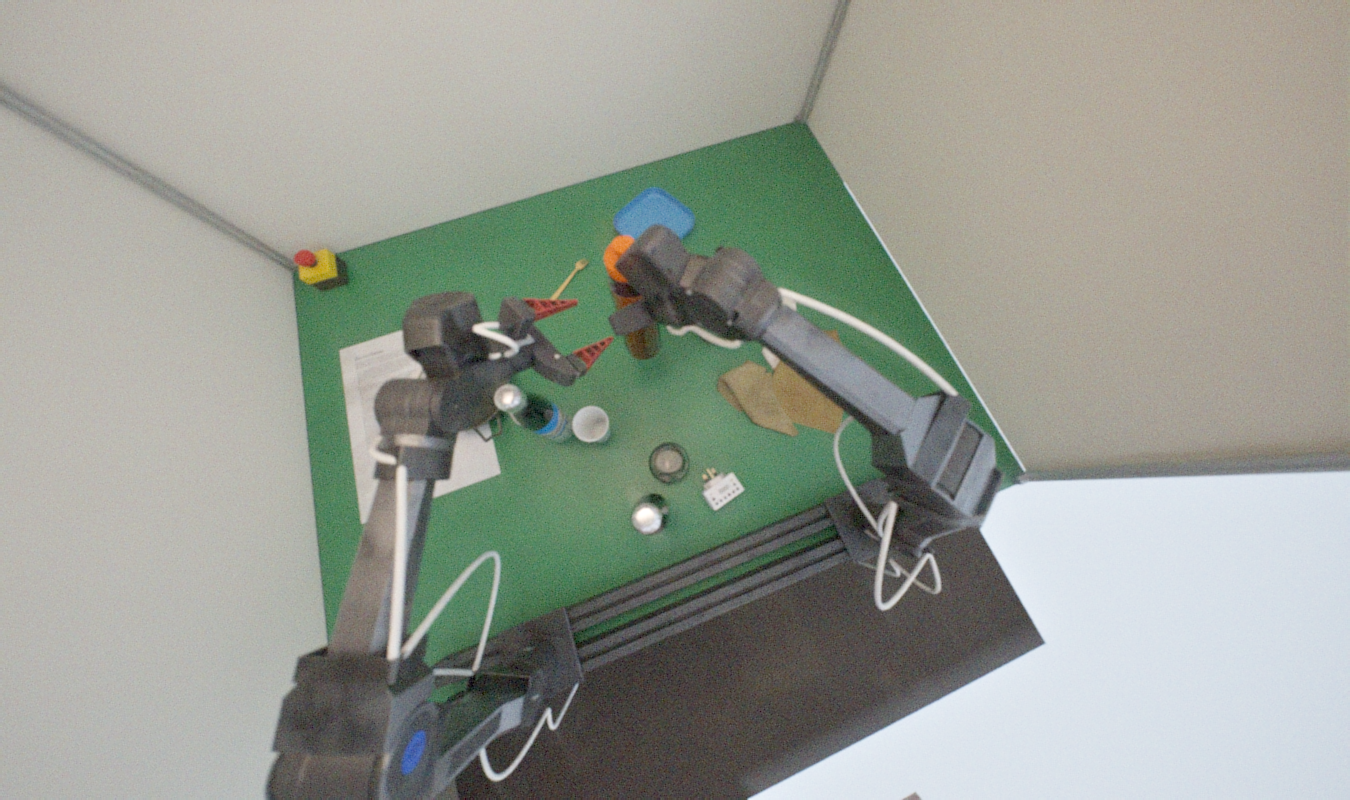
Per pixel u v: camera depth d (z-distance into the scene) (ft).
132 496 1.588
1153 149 1.445
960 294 2.467
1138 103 1.441
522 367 1.389
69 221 1.692
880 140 2.645
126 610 1.458
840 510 2.238
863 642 4.297
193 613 1.647
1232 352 1.431
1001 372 2.380
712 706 4.118
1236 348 1.418
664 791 3.903
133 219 1.946
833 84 2.873
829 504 2.247
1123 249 1.630
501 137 2.557
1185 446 1.656
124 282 1.817
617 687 4.166
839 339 2.722
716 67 2.638
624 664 4.229
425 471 0.967
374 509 0.935
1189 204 1.407
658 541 2.327
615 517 2.367
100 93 1.713
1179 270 1.491
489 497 2.399
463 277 2.859
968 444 1.052
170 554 1.641
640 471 2.449
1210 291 1.432
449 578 2.264
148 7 1.544
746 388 2.564
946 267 2.497
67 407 1.492
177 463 1.777
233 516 1.927
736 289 0.957
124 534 1.526
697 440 2.508
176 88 1.790
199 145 2.017
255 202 2.376
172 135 1.939
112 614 1.420
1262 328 1.342
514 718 1.451
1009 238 2.061
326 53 1.869
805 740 4.031
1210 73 1.260
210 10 1.612
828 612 4.384
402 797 0.821
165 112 1.851
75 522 1.410
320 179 2.391
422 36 1.941
